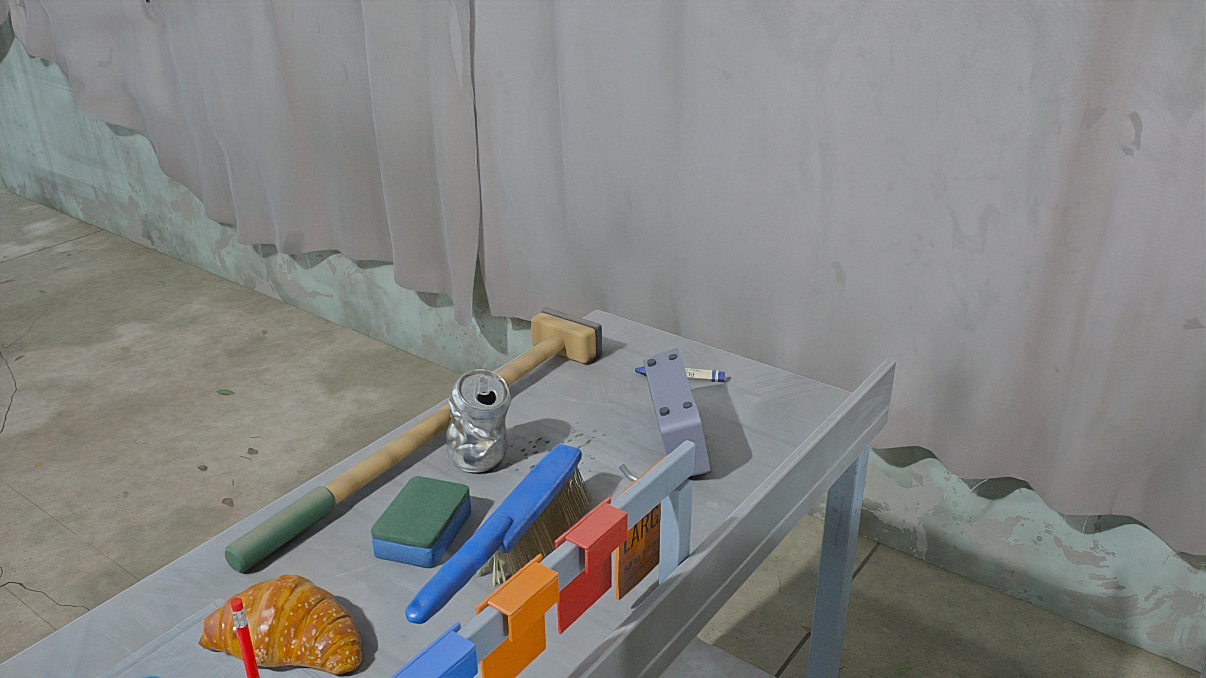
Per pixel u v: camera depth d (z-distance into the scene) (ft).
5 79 12.950
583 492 3.339
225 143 9.981
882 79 5.645
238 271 11.272
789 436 3.728
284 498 3.406
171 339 10.197
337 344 10.085
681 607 2.807
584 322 4.225
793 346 6.651
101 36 10.758
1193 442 5.514
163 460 8.295
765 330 6.784
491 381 3.495
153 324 10.497
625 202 7.069
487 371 3.508
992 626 6.571
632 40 6.437
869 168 5.915
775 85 5.942
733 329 6.917
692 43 6.126
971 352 6.012
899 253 6.047
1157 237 5.135
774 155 6.144
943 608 6.721
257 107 9.367
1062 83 5.076
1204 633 6.095
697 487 3.451
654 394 3.548
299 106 9.147
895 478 7.020
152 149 11.398
